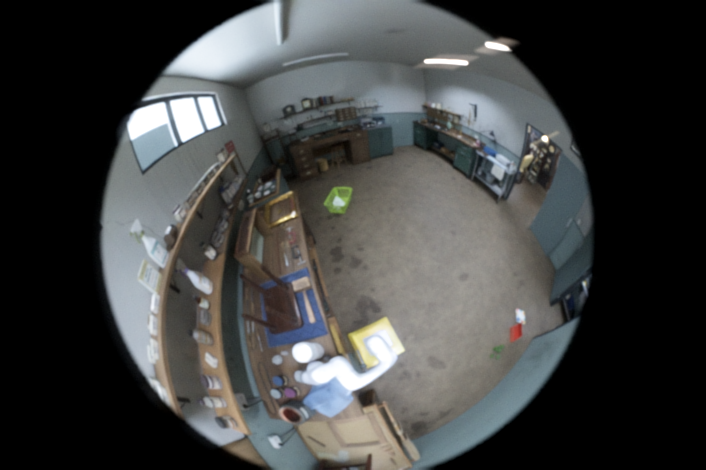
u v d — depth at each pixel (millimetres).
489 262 1615
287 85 2152
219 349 384
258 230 1303
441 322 1365
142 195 209
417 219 2344
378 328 845
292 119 2884
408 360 1189
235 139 1552
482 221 2070
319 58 1509
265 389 546
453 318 1348
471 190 2598
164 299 219
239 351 663
